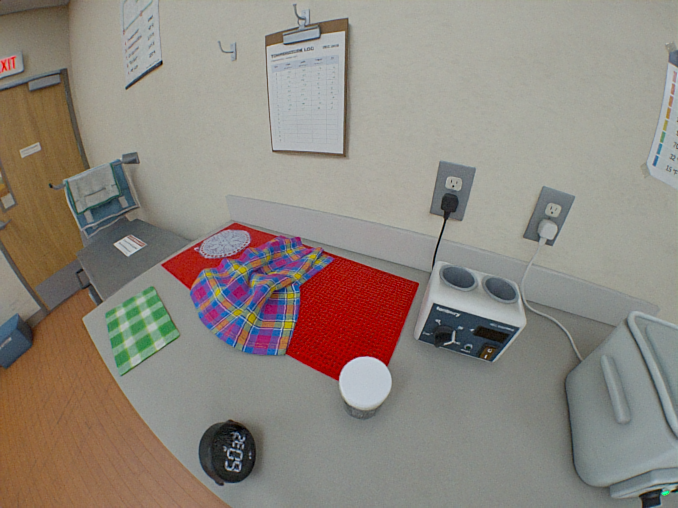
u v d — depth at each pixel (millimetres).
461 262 521
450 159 429
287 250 629
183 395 297
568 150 302
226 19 416
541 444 219
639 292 317
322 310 466
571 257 393
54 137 1044
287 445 256
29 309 1092
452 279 404
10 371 701
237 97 552
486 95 329
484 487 192
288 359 373
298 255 605
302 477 222
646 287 301
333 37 365
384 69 382
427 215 520
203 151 728
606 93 205
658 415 84
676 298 247
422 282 546
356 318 450
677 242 215
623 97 187
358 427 281
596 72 197
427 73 354
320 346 395
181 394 297
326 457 246
